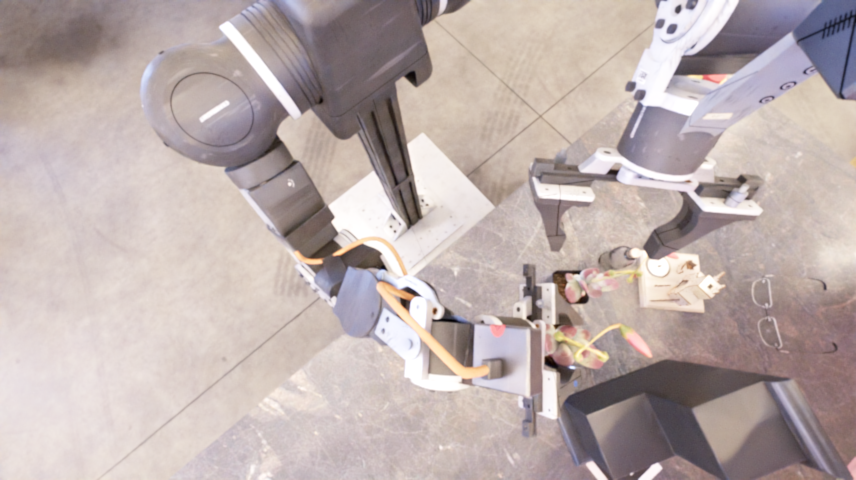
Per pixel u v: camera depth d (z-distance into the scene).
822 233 0.648
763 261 0.639
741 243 0.650
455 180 1.041
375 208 1.019
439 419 0.595
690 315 0.620
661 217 0.670
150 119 0.269
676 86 0.224
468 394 0.603
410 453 0.583
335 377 0.621
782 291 0.624
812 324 0.607
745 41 0.175
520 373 0.207
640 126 0.226
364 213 1.016
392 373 0.618
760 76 0.160
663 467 0.561
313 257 0.418
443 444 0.585
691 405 0.404
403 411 0.601
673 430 0.449
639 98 0.211
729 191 0.253
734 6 0.163
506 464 0.573
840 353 0.593
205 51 0.267
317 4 0.257
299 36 0.287
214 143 0.288
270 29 0.284
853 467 0.543
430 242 0.984
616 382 0.572
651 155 0.225
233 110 0.285
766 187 0.676
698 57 0.189
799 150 0.693
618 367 0.603
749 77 0.162
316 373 0.624
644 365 0.602
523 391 0.203
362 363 0.625
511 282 0.650
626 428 0.477
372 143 0.500
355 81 0.335
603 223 0.672
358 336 0.306
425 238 0.988
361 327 0.306
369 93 0.363
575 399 0.562
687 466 0.560
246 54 0.281
